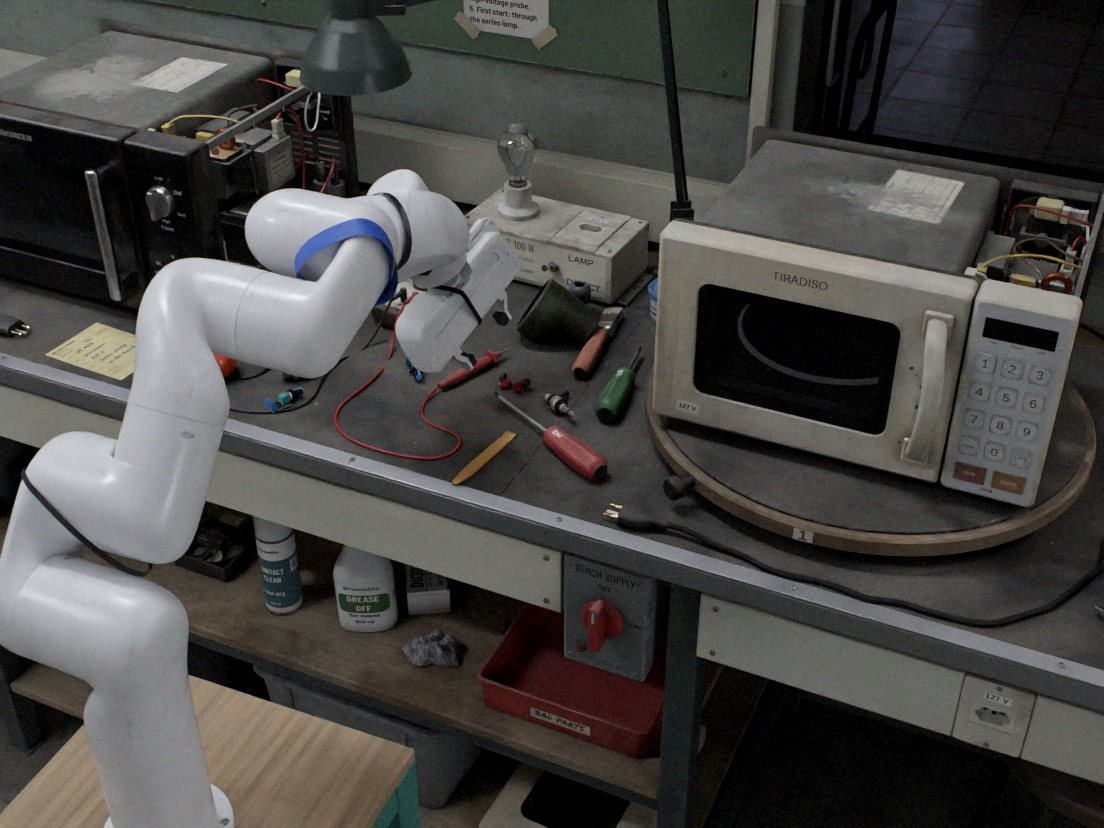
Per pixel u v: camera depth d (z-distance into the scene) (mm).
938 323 1408
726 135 2048
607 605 1596
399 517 1688
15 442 2305
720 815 2154
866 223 1552
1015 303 1374
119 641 1113
